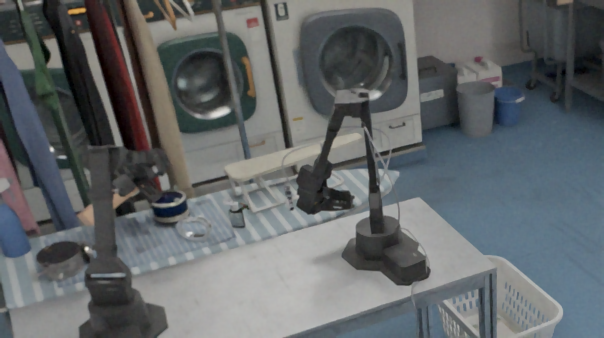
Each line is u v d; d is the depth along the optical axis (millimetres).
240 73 4124
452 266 2188
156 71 2454
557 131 5245
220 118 4185
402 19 4423
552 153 4975
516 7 5895
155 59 2440
